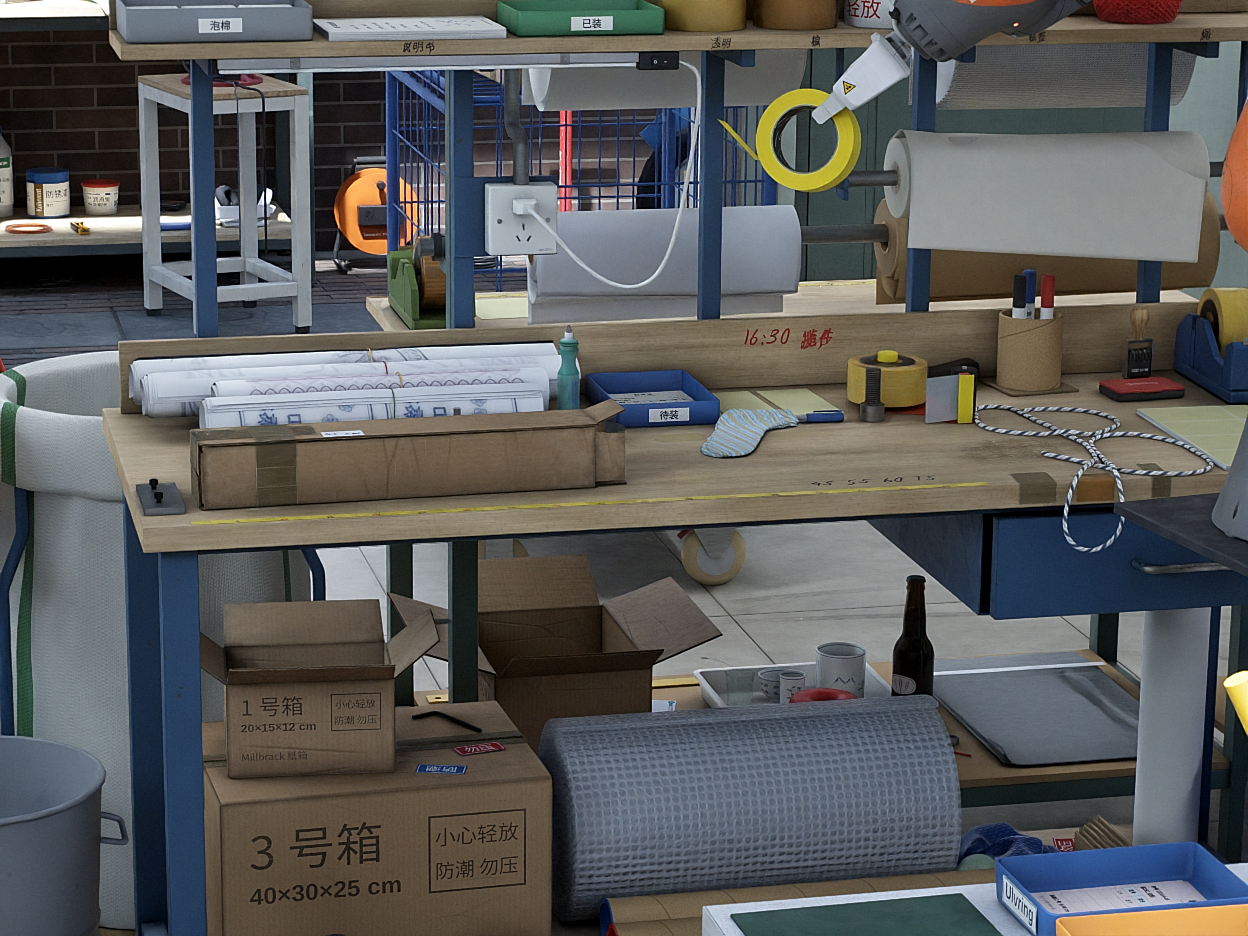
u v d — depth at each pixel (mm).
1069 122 7095
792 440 3810
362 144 9468
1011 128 7067
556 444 3554
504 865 3816
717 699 4637
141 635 3960
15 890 3535
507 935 3839
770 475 3643
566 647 4619
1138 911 2395
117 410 3928
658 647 4384
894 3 3623
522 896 3832
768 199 5838
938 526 3828
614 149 9649
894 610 5928
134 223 9006
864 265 7068
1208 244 4370
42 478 4169
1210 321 4122
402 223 9168
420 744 3913
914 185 3914
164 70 9282
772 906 2479
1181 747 4205
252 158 8556
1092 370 4190
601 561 6233
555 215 3947
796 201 6996
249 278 8629
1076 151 3980
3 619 4232
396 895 3788
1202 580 3715
